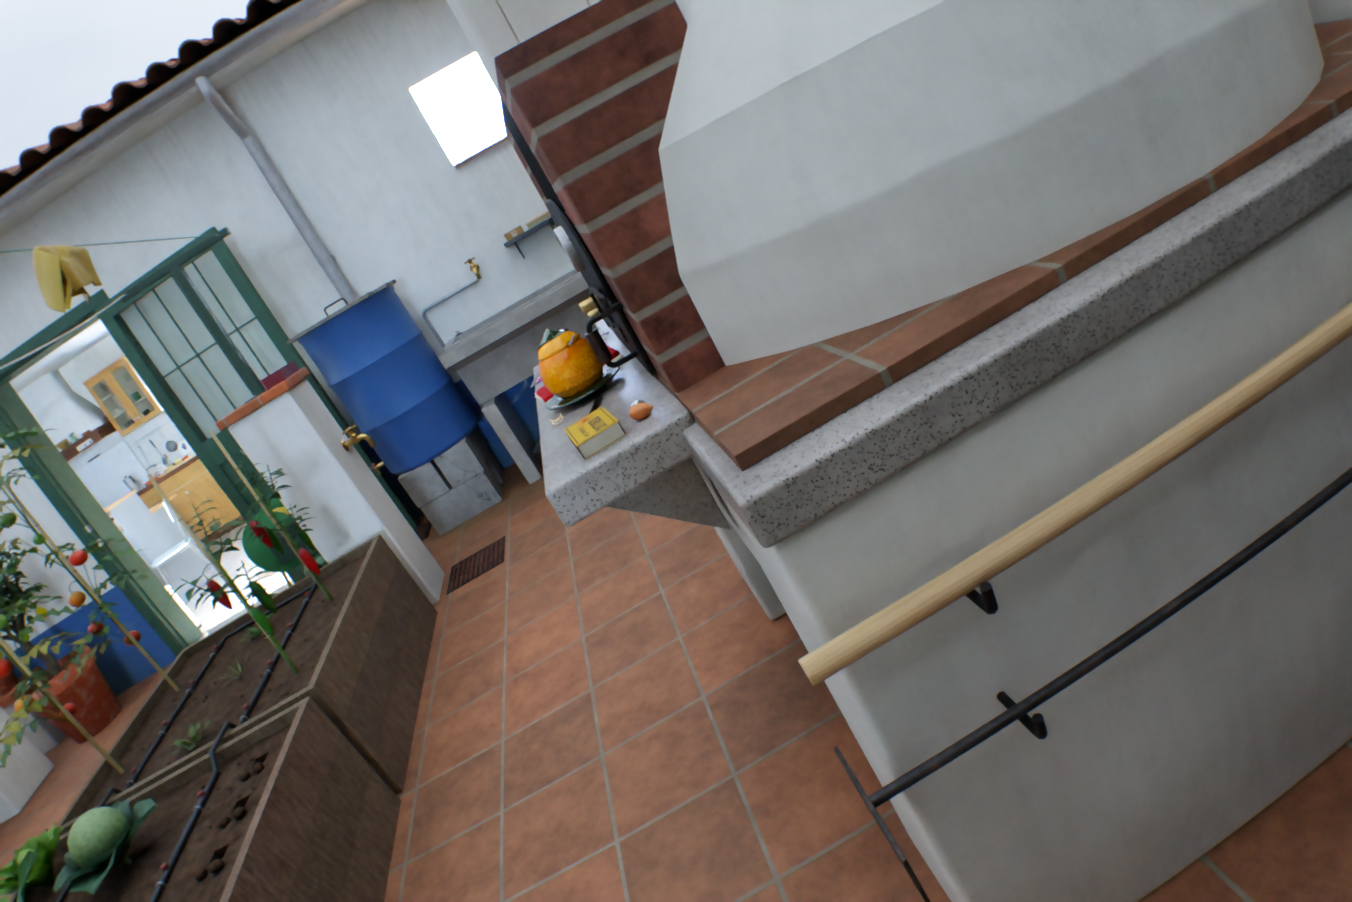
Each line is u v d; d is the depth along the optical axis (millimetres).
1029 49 759
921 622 800
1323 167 745
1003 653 833
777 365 944
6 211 3608
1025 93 767
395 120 4174
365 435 3306
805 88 832
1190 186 787
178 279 2948
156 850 1735
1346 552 914
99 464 8196
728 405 904
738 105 875
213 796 1849
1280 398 822
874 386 774
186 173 4026
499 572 3344
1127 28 750
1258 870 961
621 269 991
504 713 2328
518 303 4511
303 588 3125
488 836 1860
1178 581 860
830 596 770
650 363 1279
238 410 2985
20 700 2103
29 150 3595
